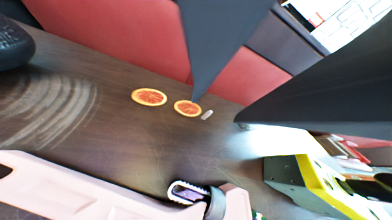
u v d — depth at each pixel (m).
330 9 1.209
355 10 1.254
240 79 0.529
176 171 0.106
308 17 1.285
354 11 1.253
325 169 0.121
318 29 1.444
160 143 0.121
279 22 0.338
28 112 0.090
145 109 0.148
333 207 0.102
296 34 0.364
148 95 0.167
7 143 0.073
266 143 0.221
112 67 0.185
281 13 0.318
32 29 0.168
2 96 0.090
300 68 0.474
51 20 0.367
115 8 0.323
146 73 0.220
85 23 0.367
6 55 0.085
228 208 0.085
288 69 0.484
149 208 0.068
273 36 0.374
